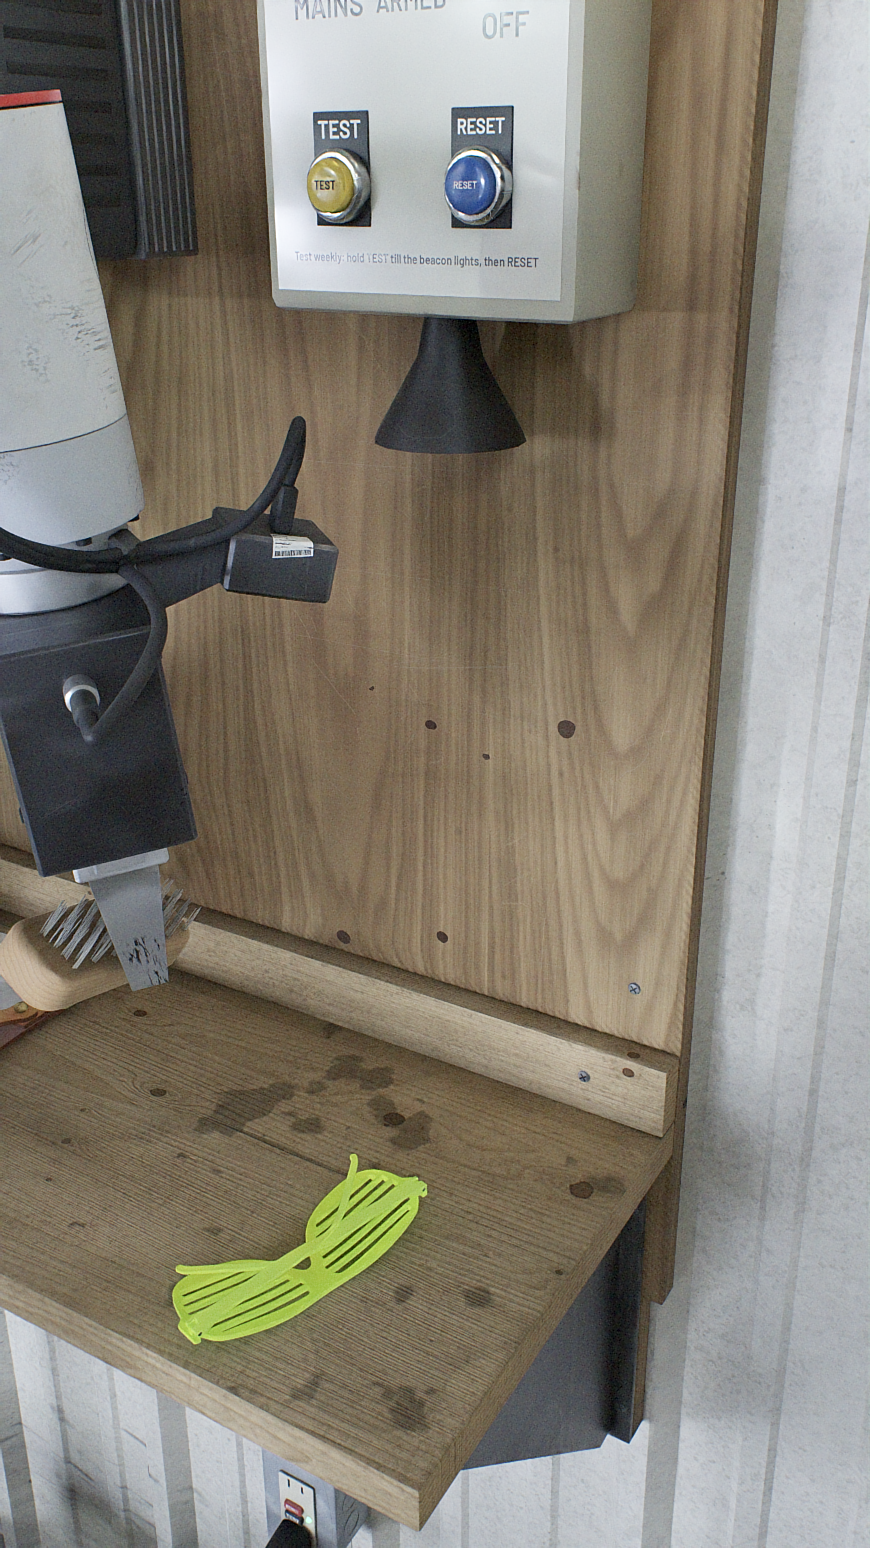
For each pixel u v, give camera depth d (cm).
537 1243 71.1
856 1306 82.9
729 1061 81.5
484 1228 72.1
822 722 70.8
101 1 67.3
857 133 61.1
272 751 86.7
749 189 60.6
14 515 46.5
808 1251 83.3
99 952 54.9
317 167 61.6
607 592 70.8
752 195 61.1
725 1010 80.4
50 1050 87.1
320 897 88.9
